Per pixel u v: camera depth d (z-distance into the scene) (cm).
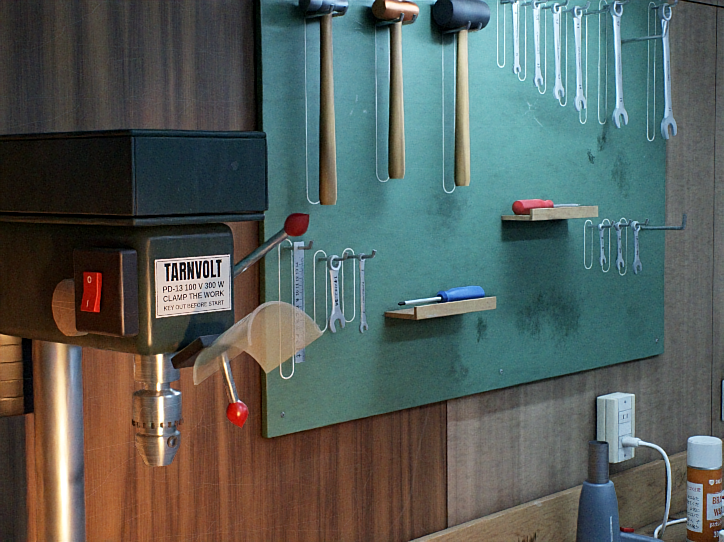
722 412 284.9
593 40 239.0
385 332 200.6
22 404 132.3
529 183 226.5
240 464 181.7
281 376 184.7
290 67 183.1
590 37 238.2
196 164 111.3
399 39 194.5
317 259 188.9
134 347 111.5
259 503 184.8
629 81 248.7
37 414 128.0
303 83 185.1
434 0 205.4
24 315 122.8
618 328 250.1
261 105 179.7
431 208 207.3
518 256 225.2
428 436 211.8
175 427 118.4
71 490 128.4
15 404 131.8
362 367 197.1
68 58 157.9
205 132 111.9
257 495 184.4
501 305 222.2
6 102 152.0
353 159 193.5
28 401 132.7
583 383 244.8
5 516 154.6
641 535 233.8
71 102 158.5
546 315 232.2
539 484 235.7
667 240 265.0
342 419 194.4
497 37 217.7
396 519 206.9
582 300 240.5
